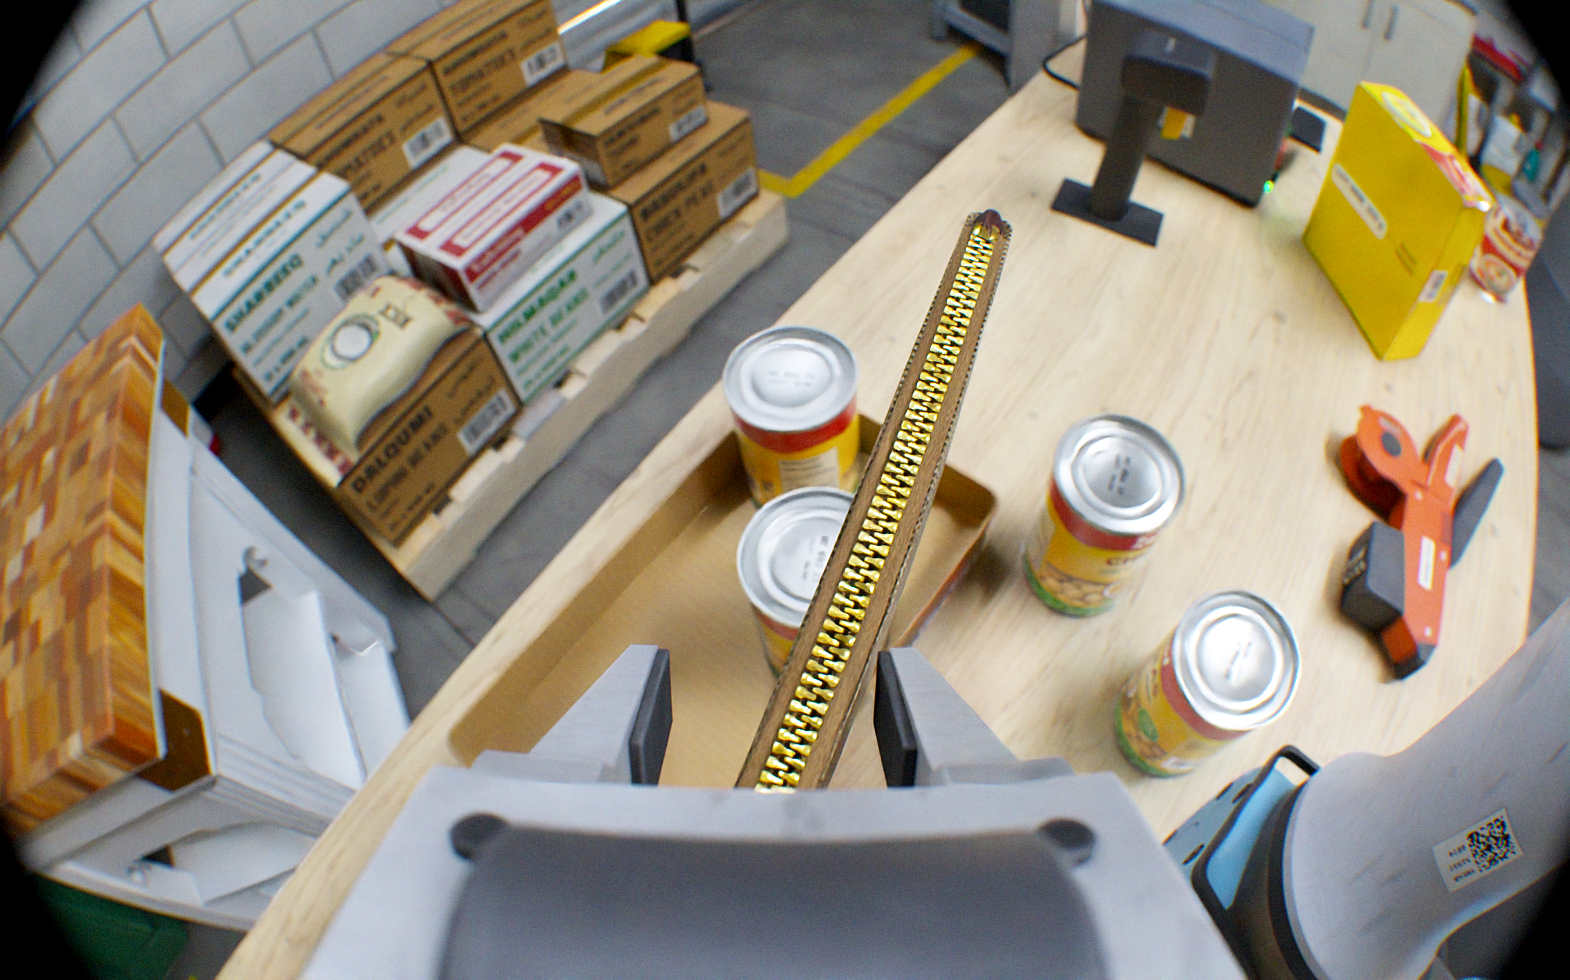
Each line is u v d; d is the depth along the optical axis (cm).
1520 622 41.0
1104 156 60.6
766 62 252.4
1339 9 179.3
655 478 54.7
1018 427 54.5
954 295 15.9
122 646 51.5
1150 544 39.3
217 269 118.0
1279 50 54.3
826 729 12.0
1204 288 60.6
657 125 152.8
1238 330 57.9
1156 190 67.9
